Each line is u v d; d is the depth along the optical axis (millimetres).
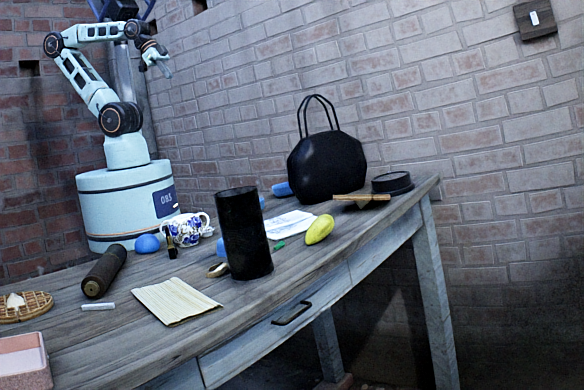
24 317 723
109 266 954
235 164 2180
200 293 810
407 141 1571
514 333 1198
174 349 590
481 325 1289
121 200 1280
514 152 1300
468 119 1420
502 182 1318
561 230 1160
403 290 1518
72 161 2292
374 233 1061
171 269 1010
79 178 1335
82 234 2179
